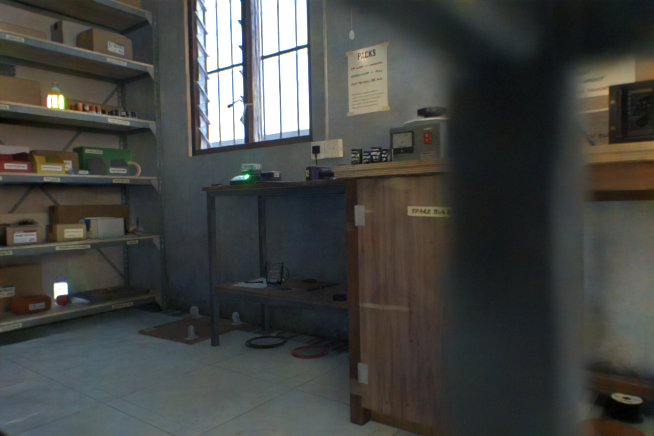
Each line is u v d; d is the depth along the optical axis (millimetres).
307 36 2555
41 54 2915
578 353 153
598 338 1763
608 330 1742
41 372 2119
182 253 3254
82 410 1712
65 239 2848
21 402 1795
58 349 2458
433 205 1355
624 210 1697
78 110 2919
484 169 147
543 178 137
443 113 154
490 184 146
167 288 3375
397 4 95
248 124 2852
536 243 139
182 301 3276
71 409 1723
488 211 147
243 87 2864
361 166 1451
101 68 3237
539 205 138
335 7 2410
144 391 1875
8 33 2550
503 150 143
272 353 2315
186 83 3152
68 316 2802
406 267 1415
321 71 2480
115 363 2219
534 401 141
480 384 150
